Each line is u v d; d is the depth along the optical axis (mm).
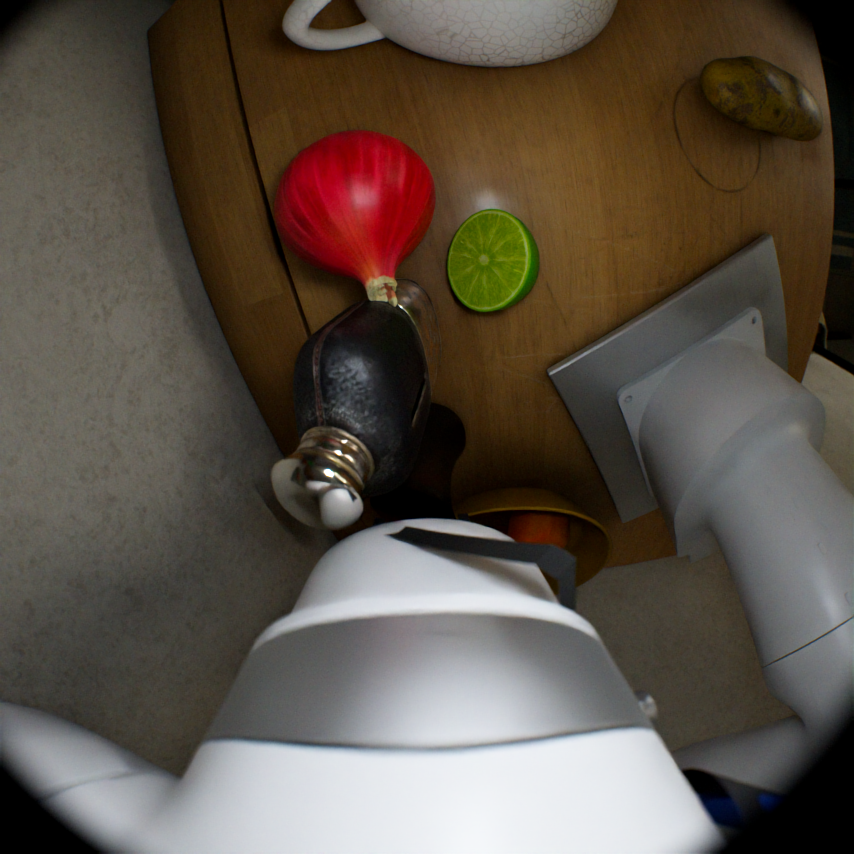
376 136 92
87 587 91
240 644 186
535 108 108
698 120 78
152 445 160
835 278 379
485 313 178
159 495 158
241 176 155
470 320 183
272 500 270
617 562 291
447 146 131
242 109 130
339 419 96
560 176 126
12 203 52
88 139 83
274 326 214
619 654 229
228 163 150
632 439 185
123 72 81
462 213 150
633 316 155
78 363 111
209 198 165
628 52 70
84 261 108
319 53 104
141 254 149
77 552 92
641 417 174
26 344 78
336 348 95
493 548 54
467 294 150
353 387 96
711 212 105
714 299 125
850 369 169
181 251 183
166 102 120
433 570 61
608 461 205
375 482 114
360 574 63
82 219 100
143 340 157
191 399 196
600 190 124
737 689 110
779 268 99
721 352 122
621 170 114
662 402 152
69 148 73
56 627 62
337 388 95
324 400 95
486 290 141
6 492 60
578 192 128
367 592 56
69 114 61
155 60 95
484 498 217
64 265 95
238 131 136
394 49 100
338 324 105
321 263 119
